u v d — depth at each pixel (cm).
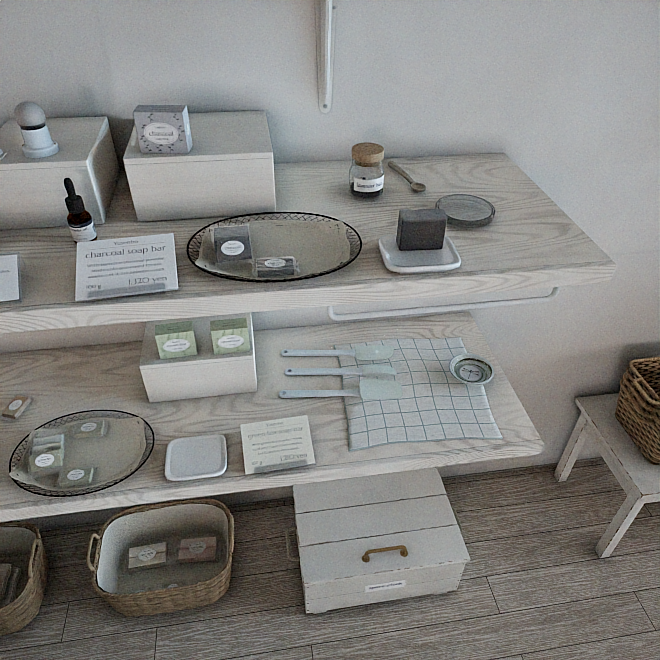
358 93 100.2
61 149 83.0
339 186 98.7
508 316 141.6
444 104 104.0
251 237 84.0
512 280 79.1
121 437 105.5
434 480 158.0
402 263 77.5
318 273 77.2
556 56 101.6
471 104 104.8
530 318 143.3
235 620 148.1
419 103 103.1
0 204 82.2
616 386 167.4
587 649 144.1
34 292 72.6
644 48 103.2
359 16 92.2
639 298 145.0
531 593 155.1
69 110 94.3
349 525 146.7
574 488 182.0
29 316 70.1
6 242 82.1
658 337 156.1
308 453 102.0
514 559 162.7
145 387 109.8
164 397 112.3
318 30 92.3
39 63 89.1
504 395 116.3
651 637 146.6
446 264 77.1
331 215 90.3
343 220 89.1
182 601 145.7
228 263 78.3
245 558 161.5
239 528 168.9
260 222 87.0
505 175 103.5
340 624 147.8
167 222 87.6
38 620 147.3
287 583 156.1
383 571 137.2
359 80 98.7
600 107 109.3
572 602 153.3
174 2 86.8
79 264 73.2
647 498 144.3
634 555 164.3
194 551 159.6
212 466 99.7
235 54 92.9
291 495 176.6
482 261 80.3
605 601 153.7
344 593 142.4
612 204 124.6
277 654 141.9
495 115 106.9
